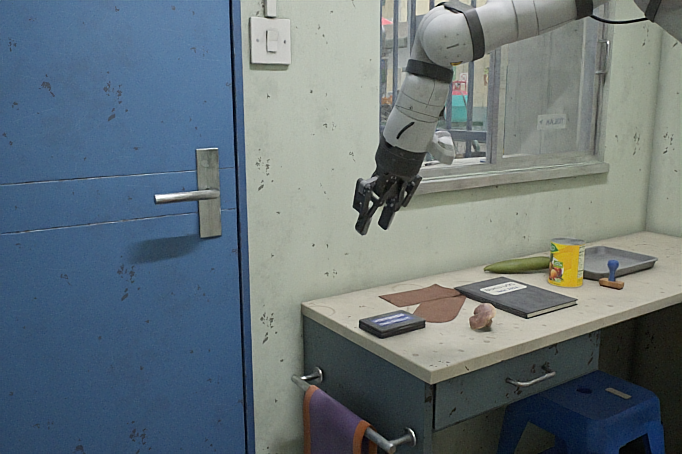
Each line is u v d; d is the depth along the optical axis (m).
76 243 1.101
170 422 1.253
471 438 1.758
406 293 1.425
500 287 1.430
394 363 1.111
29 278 1.068
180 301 1.224
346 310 1.322
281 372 1.376
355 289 1.452
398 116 0.948
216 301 1.266
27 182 1.044
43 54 1.026
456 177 1.570
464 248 1.625
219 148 1.218
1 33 0.989
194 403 1.275
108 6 1.069
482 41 0.869
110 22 1.074
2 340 1.061
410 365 1.073
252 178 1.265
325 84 1.322
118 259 1.146
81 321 1.127
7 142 1.018
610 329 2.050
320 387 1.353
